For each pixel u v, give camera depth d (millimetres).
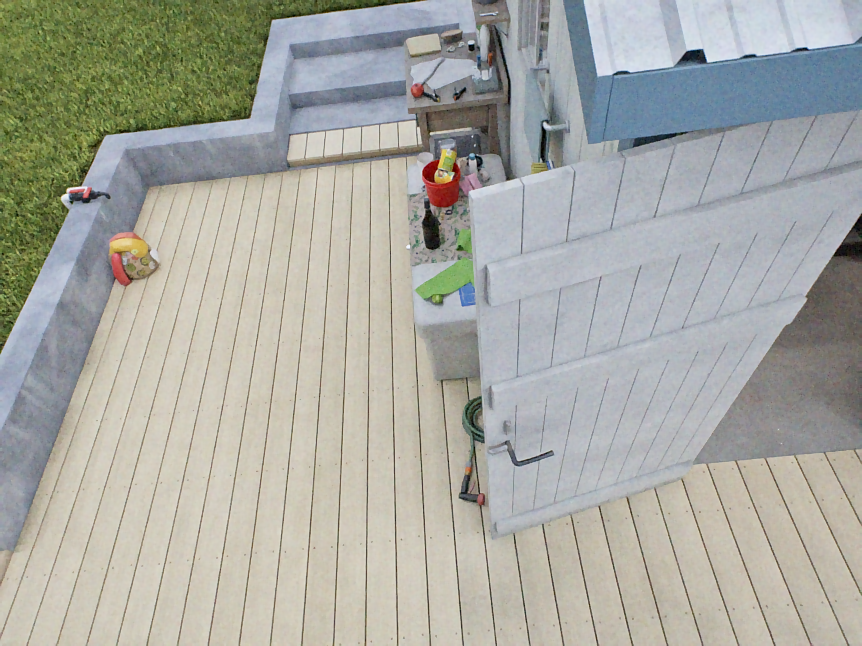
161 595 2536
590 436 1898
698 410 1987
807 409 2773
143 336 3441
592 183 989
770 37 740
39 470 2939
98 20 5284
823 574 2344
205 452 2937
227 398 3121
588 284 1219
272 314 3451
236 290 3597
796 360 2937
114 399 3187
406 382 3075
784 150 1061
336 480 2779
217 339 3375
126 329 3487
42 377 3025
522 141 2842
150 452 2967
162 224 4044
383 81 4501
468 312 2589
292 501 2736
